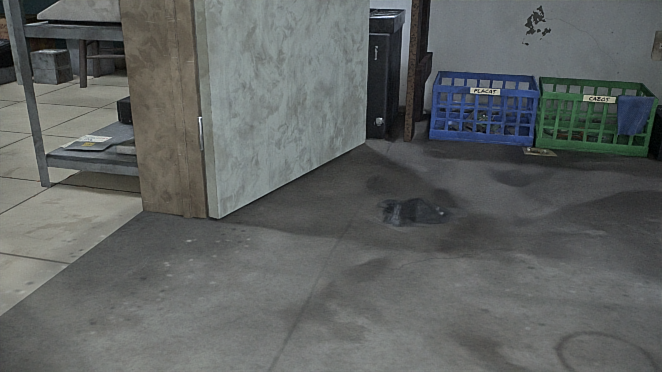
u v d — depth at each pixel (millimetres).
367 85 2359
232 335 1196
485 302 1313
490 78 2576
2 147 2297
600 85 2467
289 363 1116
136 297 1322
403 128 2571
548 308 1292
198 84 1581
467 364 1117
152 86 1602
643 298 1331
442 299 1323
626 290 1362
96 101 2984
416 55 2273
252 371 1095
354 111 2234
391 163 2154
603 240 1596
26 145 2321
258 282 1385
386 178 2014
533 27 2549
